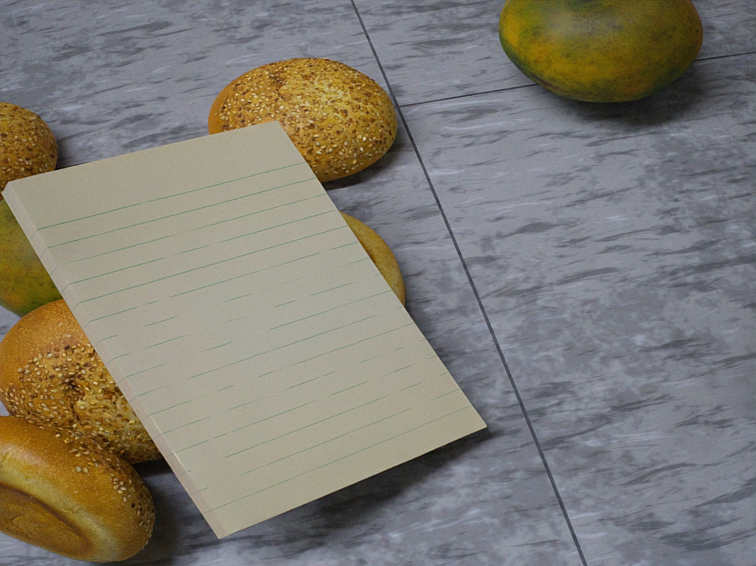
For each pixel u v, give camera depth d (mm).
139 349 352
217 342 363
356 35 521
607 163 469
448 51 511
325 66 466
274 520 385
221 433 350
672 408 402
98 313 351
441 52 511
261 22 530
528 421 402
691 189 459
